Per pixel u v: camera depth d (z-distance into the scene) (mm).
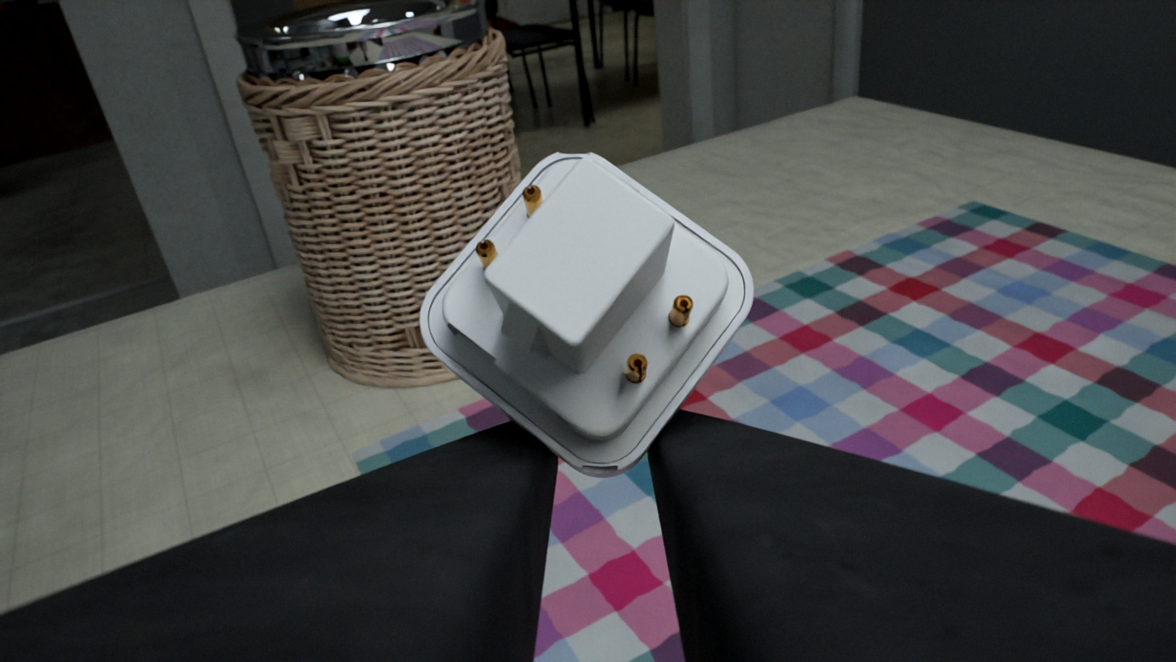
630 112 4012
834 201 875
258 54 533
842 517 59
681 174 1001
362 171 549
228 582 52
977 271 700
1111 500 452
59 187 4018
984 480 477
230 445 597
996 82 1287
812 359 610
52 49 4042
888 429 529
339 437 591
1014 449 498
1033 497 461
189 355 728
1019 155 937
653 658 396
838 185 914
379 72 524
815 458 80
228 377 685
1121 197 806
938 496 63
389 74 520
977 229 775
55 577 492
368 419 607
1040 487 467
